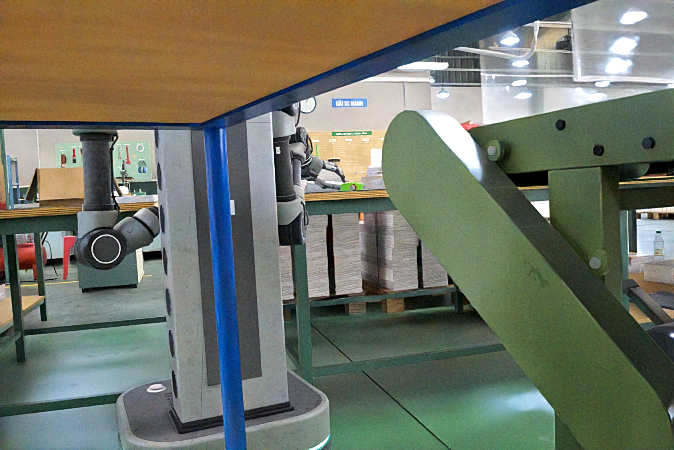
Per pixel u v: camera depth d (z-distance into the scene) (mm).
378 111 9684
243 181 1254
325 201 1936
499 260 779
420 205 944
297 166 1770
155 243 8091
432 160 904
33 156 8298
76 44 233
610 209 719
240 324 1259
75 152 8416
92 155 1327
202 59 272
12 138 8211
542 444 1621
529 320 735
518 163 840
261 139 1271
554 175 779
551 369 705
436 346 2736
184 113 432
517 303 753
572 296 667
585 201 734
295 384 1494
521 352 752
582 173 735
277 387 1303
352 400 2072
